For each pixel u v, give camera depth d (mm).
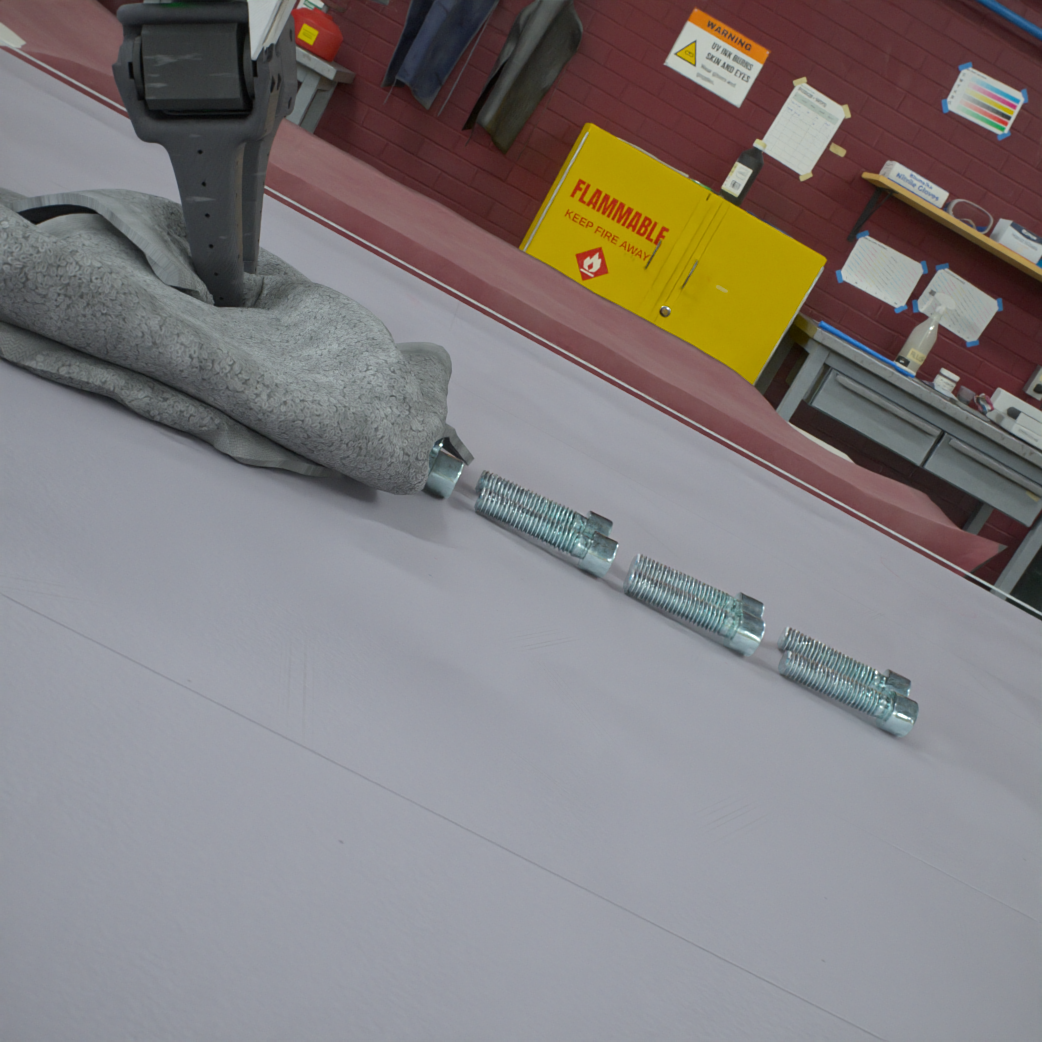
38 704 249
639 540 598
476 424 638
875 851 402
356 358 440
